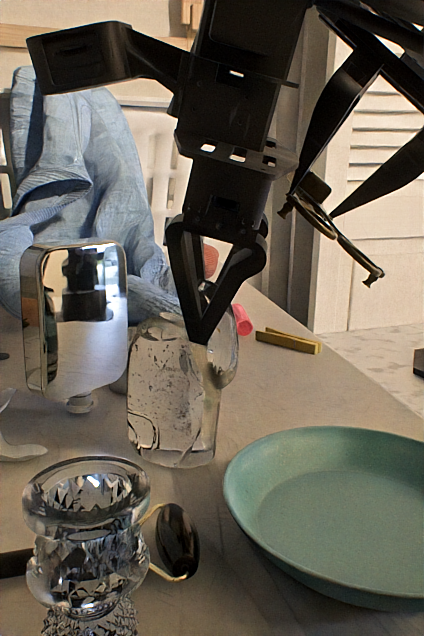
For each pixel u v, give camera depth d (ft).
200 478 1.206
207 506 1.115
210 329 1.127
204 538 1.026
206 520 1.074
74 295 1.352
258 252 0.998
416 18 0.993
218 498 1.140
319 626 0.852
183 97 0.998
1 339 2.038
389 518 1.064
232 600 0.893
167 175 3.138
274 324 2.275
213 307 1.090
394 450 1.213
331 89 1.211
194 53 0.975
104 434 1.382
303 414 1.506
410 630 0.853
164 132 3.054
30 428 1.408
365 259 1.151
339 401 1.590
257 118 0.995
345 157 3.850
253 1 0.890
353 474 1.200
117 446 1.328
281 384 1.694
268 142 1.212
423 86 1.202
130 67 0.985
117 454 1.294
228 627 0.845
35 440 1.351
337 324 4.207
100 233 2.358
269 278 4.566
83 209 2.585
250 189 0.841
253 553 0.992
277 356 1.923
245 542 1.018
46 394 1.355
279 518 1.052
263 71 0.969
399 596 0.789
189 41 4.090
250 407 1.539
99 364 1.452
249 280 4.708
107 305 1.433
